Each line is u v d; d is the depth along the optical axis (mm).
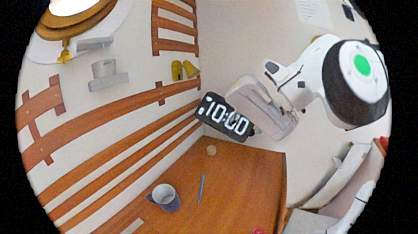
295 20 274
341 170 254
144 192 347
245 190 352
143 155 354
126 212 240
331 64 55
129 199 293
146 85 347
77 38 110
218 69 563
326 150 366
